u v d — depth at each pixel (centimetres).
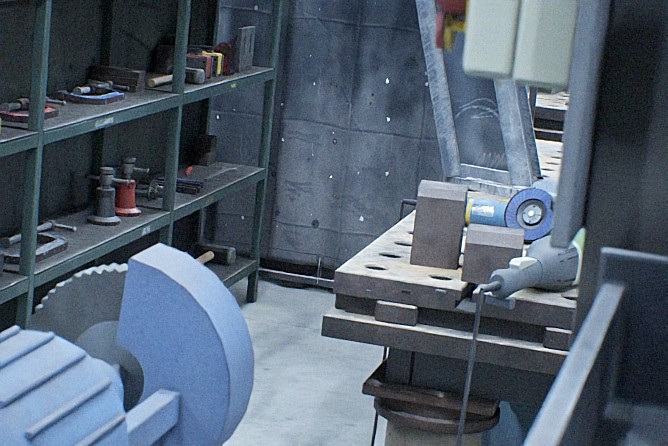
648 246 104.8
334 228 617.2
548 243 311.0
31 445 119.1
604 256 96.5
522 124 420.8
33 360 128.4
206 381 150.2
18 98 449.3
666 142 103.5
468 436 327.2
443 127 416.6
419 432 325.5
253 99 619.5
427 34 413.7
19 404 121.2
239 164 624.2
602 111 104.2
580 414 76.9
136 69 531.8
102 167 475.1
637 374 97.1
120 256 541.8
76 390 128.8
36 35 396.5
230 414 151.9
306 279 624.0
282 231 624.0
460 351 308.5
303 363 535.4
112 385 134.0
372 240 616.4
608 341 89.1
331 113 612.4
